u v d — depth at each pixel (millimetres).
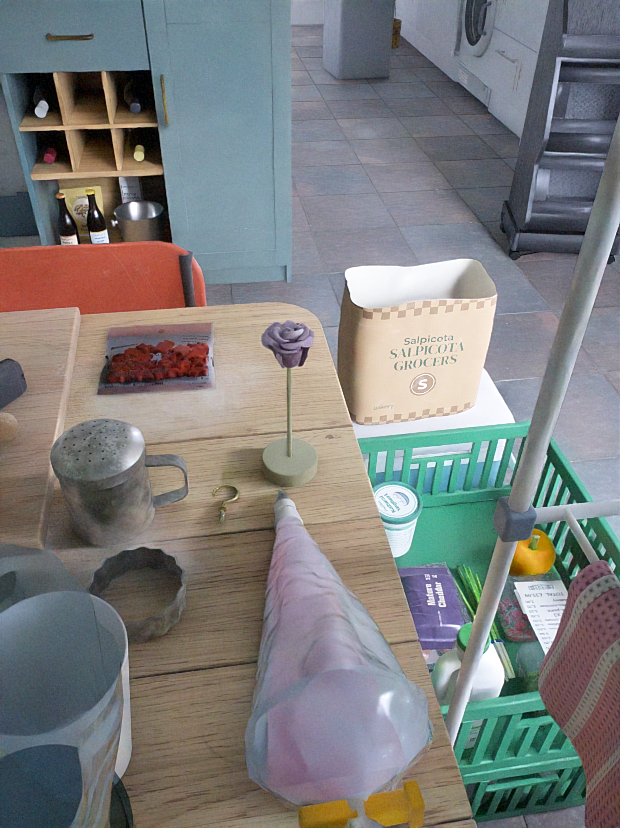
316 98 4139
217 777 425
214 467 634
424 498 1311
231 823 406
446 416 1355
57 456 521
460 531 1284
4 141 2356
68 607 399
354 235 2719
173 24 1849
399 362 1235
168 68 1910
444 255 2598
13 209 2450
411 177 3193
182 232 2219
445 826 406
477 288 1296
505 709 839
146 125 2020
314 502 603
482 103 4108
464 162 3351
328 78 4486
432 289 1326
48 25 1807
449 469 1383
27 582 534
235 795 418
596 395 1954
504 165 3328
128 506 543
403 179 3173
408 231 2752
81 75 2242
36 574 540
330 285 2412
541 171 2348
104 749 378
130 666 481
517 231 2498
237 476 626
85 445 525
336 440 665
